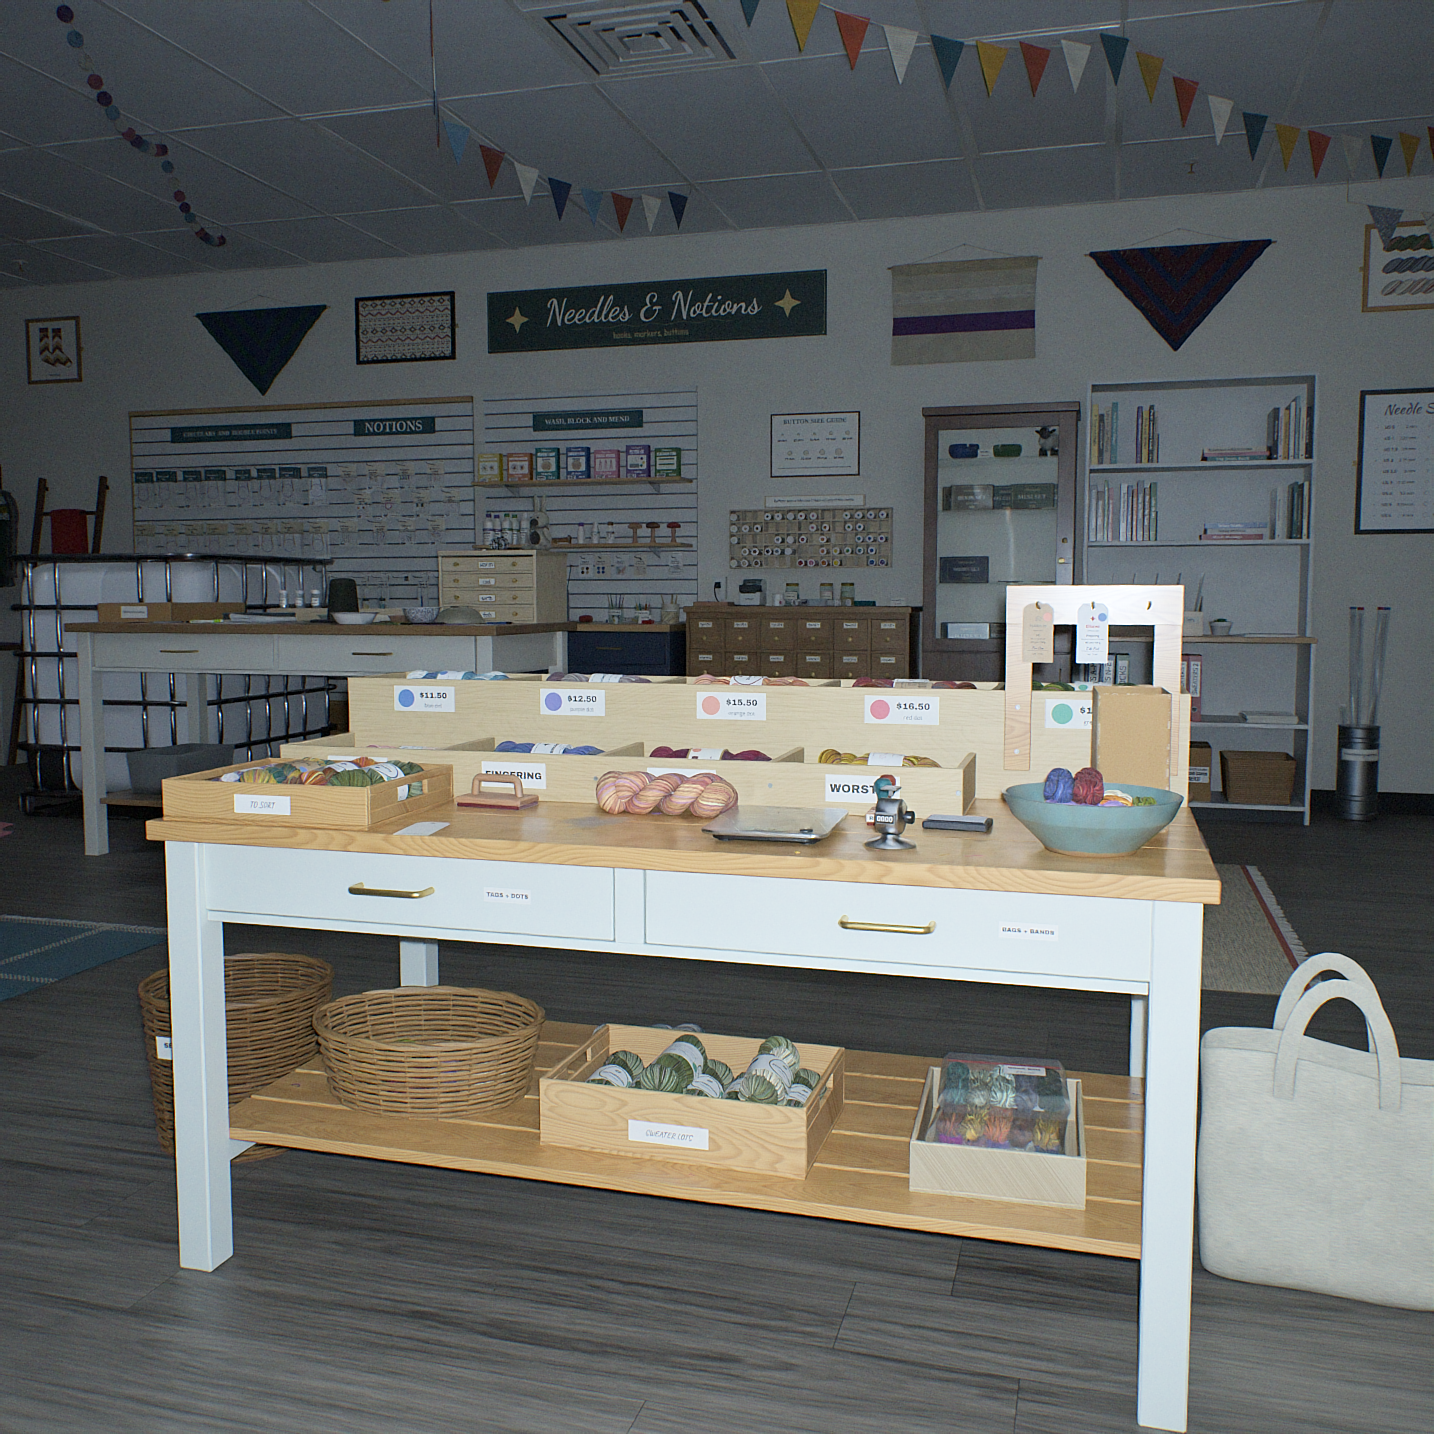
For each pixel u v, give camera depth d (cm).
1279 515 592.6
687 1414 164.4
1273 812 591.0
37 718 604.2
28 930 399.8
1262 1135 192.5
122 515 793.6
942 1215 173.9
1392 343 597.5
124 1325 184.4
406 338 731.4
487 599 503.4
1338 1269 190.5
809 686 220.2
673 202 588.9
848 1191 180.9
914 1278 197.0
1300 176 587.8
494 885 182.1
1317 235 602.4
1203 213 614.9
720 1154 187.8
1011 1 414.4
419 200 623.0
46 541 810.4
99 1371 173.5
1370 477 603.6
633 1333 182.4
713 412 687.4
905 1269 199.7
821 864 165.5
